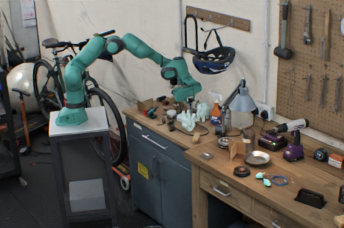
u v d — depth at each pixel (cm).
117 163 408.9
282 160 288.7
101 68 482.5
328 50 268.1
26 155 501.4
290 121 280.7
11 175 435.1
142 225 391.6
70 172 468.7
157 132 344.3
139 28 412.9
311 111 289.9
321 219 235.6
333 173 272.9
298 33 281.6
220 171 280.7
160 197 369.1
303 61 284.5
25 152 499.8
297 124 279.8
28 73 546.3
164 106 378.2
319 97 282.3
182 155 331.7
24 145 521.4
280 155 294.0
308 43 275.3
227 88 347.6
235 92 280.2
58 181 352.2
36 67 496.5
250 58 321.9
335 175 270.9
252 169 281.2
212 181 294.6
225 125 331.6
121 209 412.3
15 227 391.9
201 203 312.3
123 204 418.8
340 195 240.1
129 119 373.9
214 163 288.9
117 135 491.0
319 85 279.9
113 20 441.7
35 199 428.5
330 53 267.6
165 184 358.5
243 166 280.3
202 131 338.2
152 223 393.6
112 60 461.0
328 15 259.6
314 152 287.0
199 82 351.4
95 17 465.7
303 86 289.7
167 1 373.6
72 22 505.8
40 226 393.0
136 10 409.2
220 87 353.1
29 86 542.8
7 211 412.4
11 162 447.5
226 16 325.9
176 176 344.3
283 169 279.6
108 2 440.3
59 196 356.9
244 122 343.2
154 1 386.4
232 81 341.6
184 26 354.1
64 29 524.8
